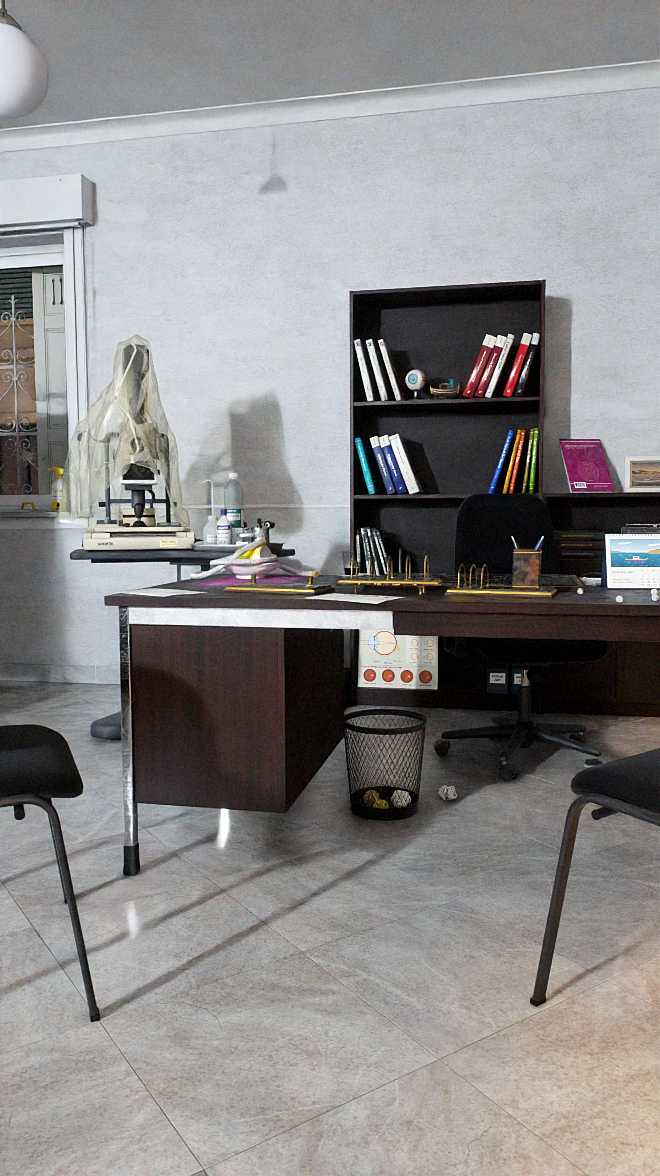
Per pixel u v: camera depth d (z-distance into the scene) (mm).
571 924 2021
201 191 4587
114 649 4896
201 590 2380
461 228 4330
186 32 3766
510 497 3567
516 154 4249
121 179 4673
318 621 2146
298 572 2899
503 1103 1409
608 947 1913
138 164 4647
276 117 4464
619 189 4166
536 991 1682
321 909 2102
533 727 3346
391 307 4399
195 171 4586
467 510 3507
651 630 1985
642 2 3559
